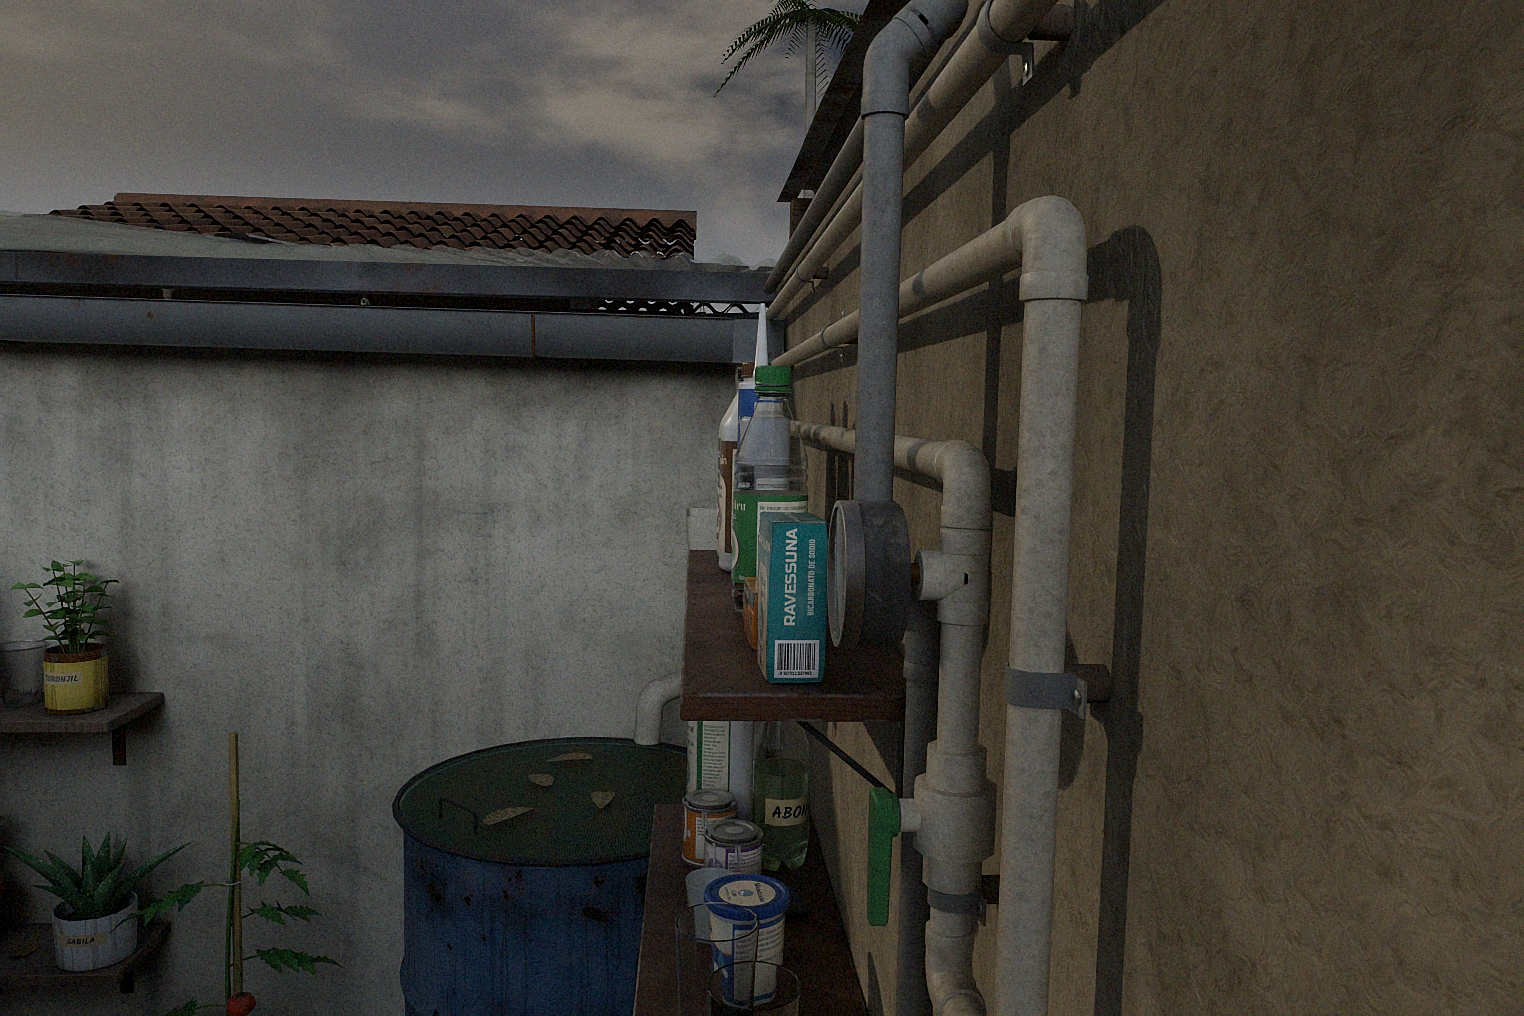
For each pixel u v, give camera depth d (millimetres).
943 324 725
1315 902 285
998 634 584
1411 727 248
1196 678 354
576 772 2154
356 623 2185
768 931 977
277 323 1957
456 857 1619
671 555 2208
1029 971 431
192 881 2214
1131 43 416
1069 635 474
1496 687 222
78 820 2190
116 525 2141
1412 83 251
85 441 2123
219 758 2194
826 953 1078
